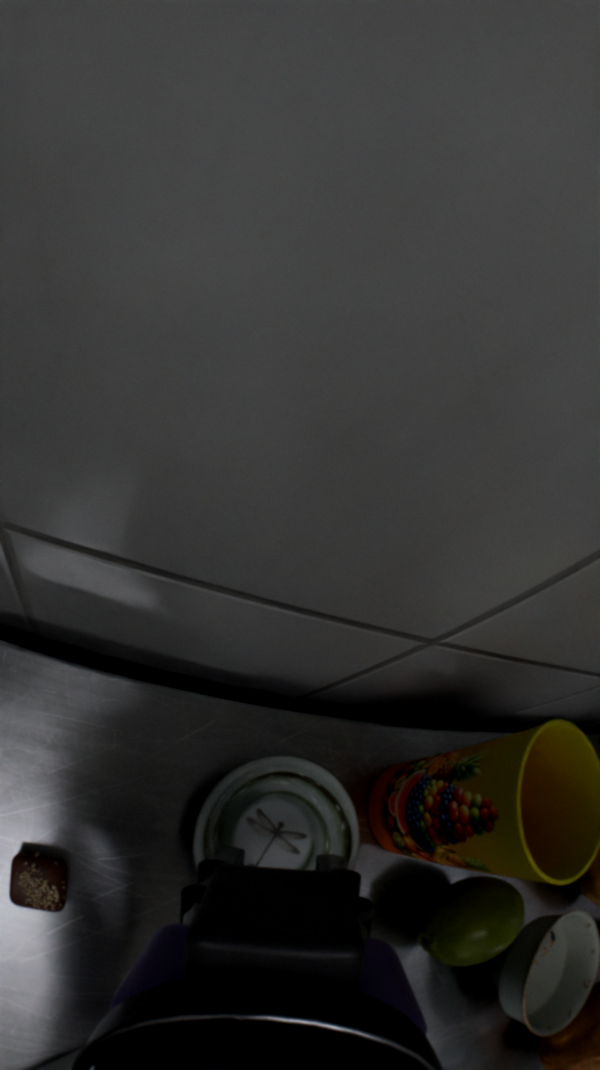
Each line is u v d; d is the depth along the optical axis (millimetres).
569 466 95
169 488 119
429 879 227
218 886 72
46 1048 101
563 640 190
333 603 170
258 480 113
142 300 72
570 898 248
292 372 84
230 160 51
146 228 60
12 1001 111
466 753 199
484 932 165
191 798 208
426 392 84
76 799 185
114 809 190
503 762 164
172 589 173
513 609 163
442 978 187
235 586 165
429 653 212
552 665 224
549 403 81
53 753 192
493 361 75
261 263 65
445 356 76
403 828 205
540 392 79
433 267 62
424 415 89
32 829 167
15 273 66
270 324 75
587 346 68
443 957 168
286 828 210
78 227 59
